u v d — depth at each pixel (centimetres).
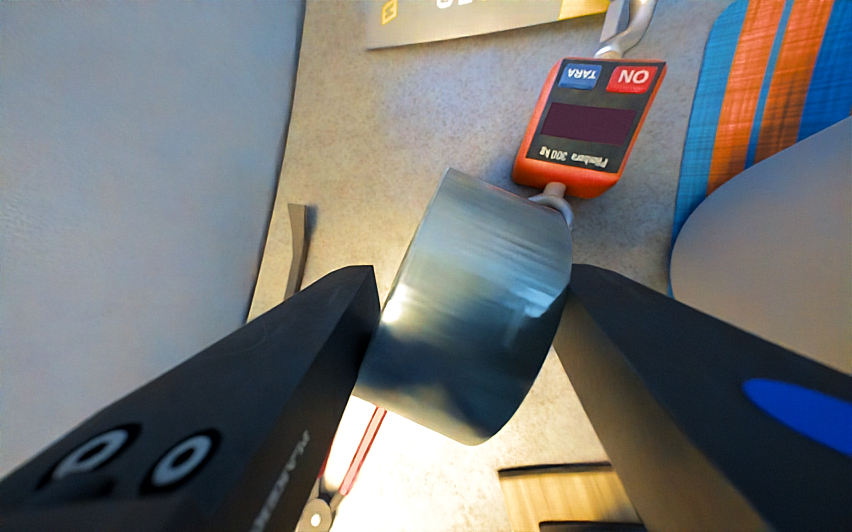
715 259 20.8
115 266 25.8
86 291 24.6
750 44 27.4
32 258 22.2
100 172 24.3
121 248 25.9
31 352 23.0
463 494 26.9
